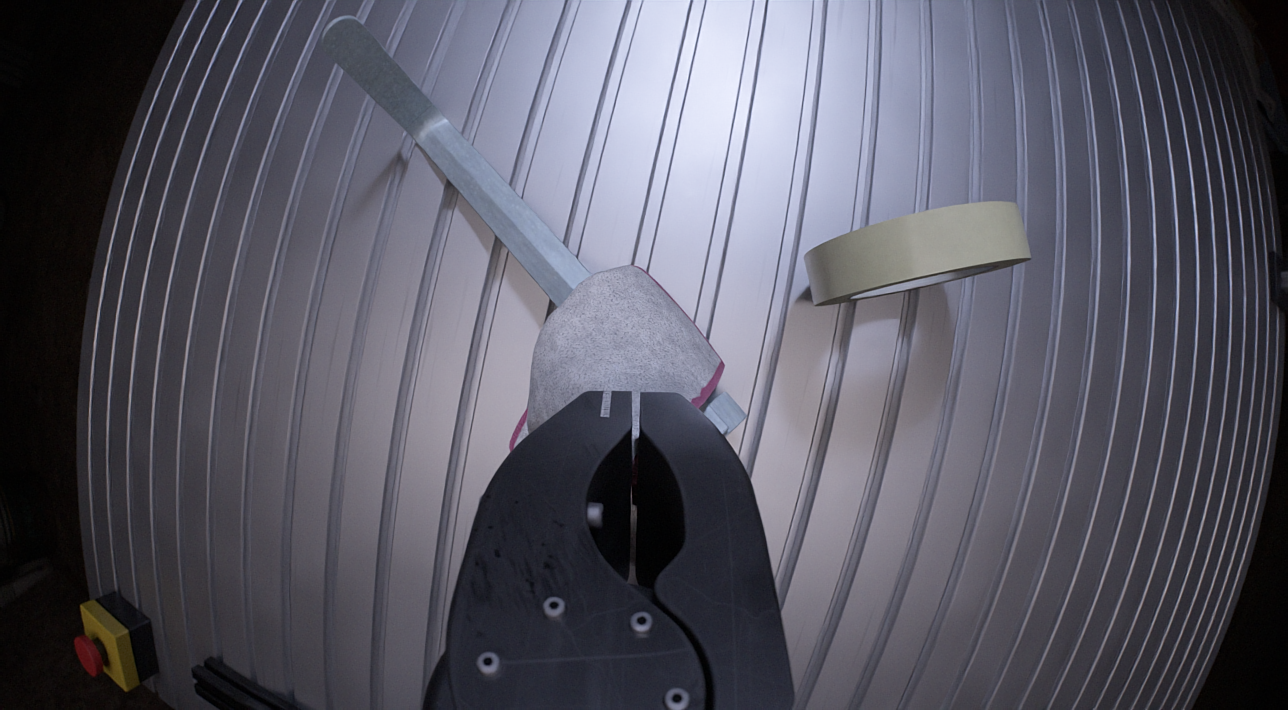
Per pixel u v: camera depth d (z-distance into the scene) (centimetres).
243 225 30.9
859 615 28.8
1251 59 48.3
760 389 30.4
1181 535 27.2
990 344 28.4
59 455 116.7
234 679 30.1
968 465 28.5
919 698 28.6
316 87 30.7
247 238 31.6
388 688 30.4
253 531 30.9
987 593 28.3
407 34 30.3
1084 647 27.7
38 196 118.5
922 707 28.5
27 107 121.6
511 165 29.9
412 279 30.2
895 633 28.7
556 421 14.4
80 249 115.4
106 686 93.9
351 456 30.4
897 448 28.8
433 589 30.3
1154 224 27.4
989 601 28.9
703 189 29.3
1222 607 26.3
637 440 18.1
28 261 118.4
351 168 31.3
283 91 30.8
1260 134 25.4
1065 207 28.0
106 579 32.2
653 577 15.8
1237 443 26.5
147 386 31.5
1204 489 26.9
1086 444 27.9
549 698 7.5
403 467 30.2
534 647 8.3
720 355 29.3
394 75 25.1
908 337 29.1
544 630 8.6
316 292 31.1
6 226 120.9
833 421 29.0
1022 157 28.5
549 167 29.8
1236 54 25.4
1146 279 27.5
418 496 30.2
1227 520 26.5
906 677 28.6
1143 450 27.5
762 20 30.3
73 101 117.7
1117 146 27.5
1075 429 28.5
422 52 30.2
